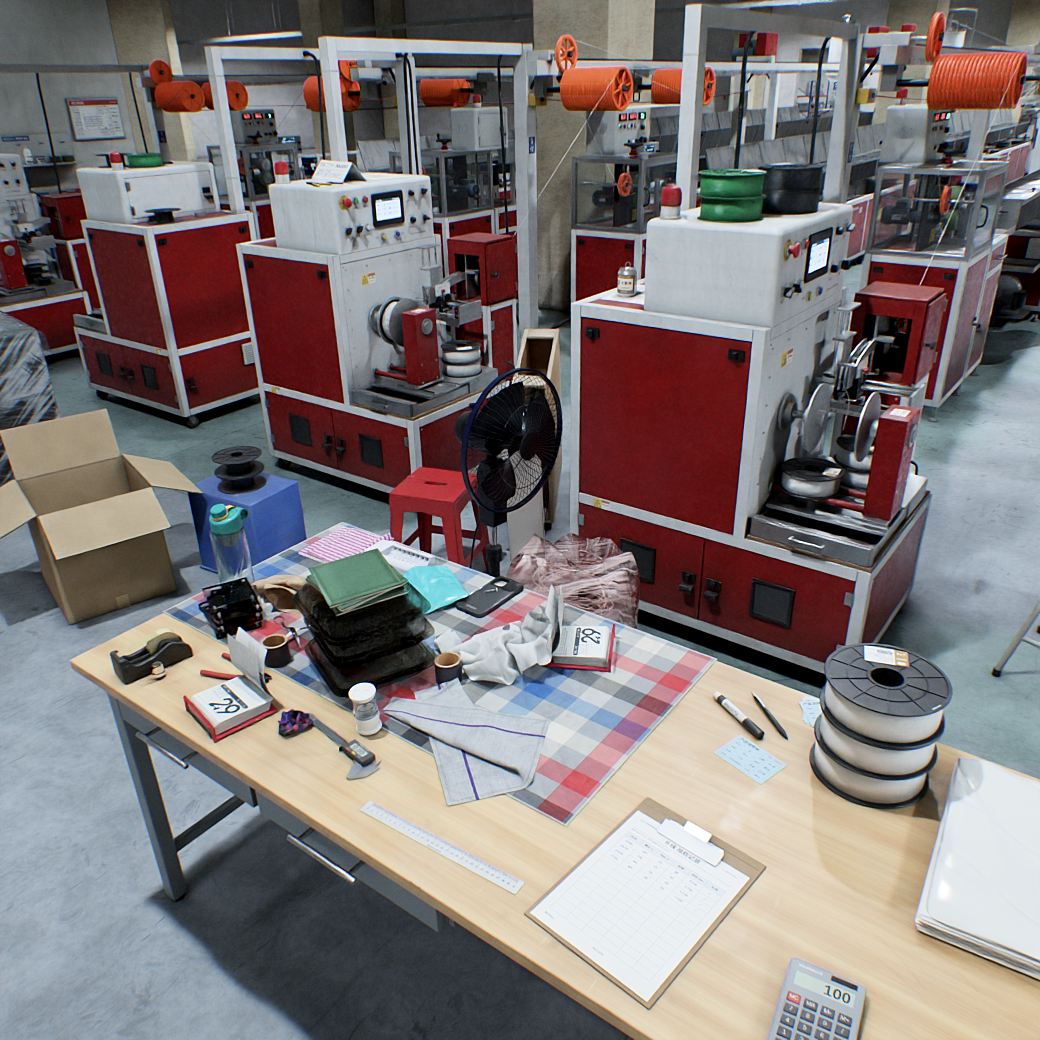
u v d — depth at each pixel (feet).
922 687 4.685
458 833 4.688
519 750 5.248
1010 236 23.222
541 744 5.293
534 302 20.045
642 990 3.841
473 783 5.012
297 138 29.197
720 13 10.049
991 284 18.206
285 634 6.430
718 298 8.669
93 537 10.489
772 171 8.810
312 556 7.464
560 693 5.739
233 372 17.950
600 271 20.270
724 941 4.066
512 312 14.920
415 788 4.996
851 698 4.606
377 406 13.121
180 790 8.455
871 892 4.294
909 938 4.060
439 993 6.504
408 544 11.789
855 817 4.731
